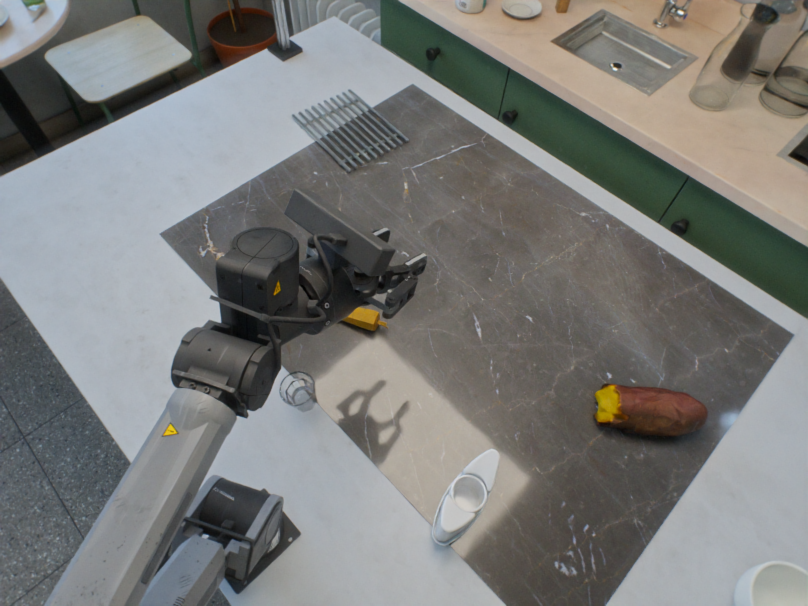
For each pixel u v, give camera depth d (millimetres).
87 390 783
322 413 775
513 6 1182
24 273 891
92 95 1701
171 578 470
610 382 813
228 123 1106
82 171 1020
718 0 1124
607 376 818
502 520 701
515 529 695
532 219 986
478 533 691
